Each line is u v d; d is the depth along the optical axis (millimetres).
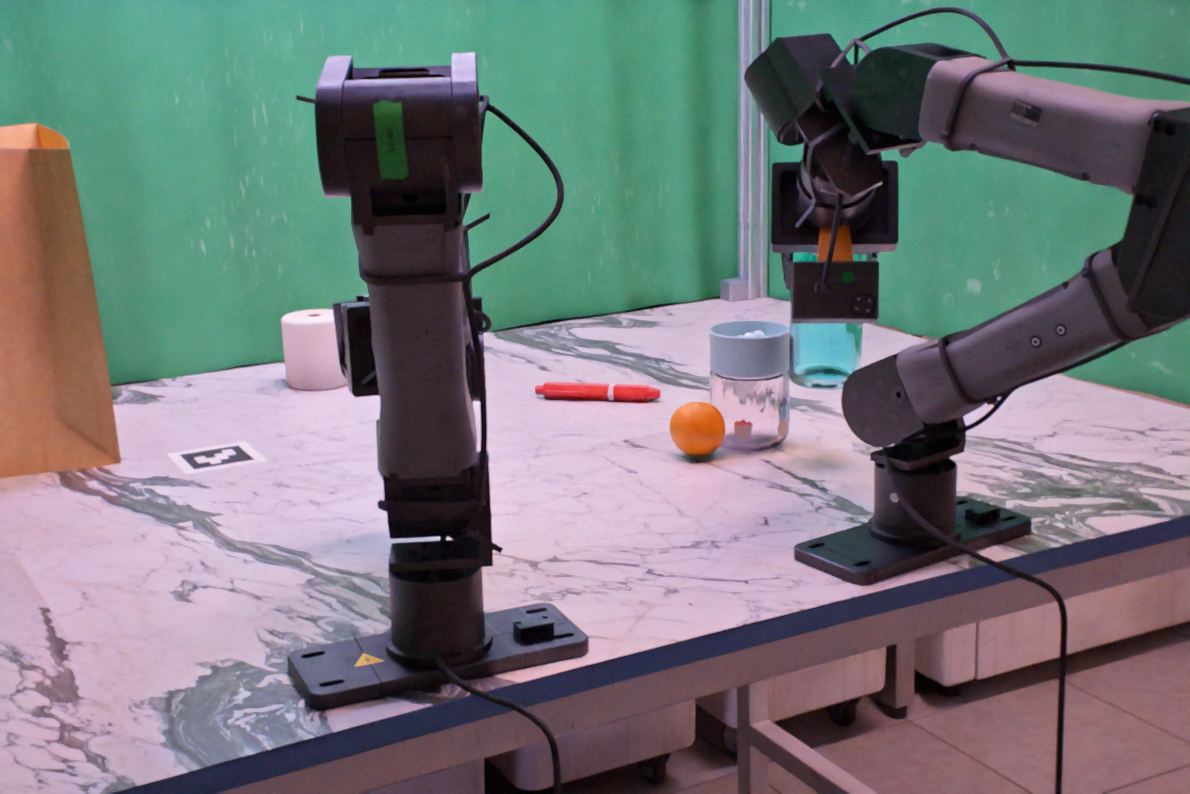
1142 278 996
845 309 1237
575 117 2000
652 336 1949
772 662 1126
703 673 1098
